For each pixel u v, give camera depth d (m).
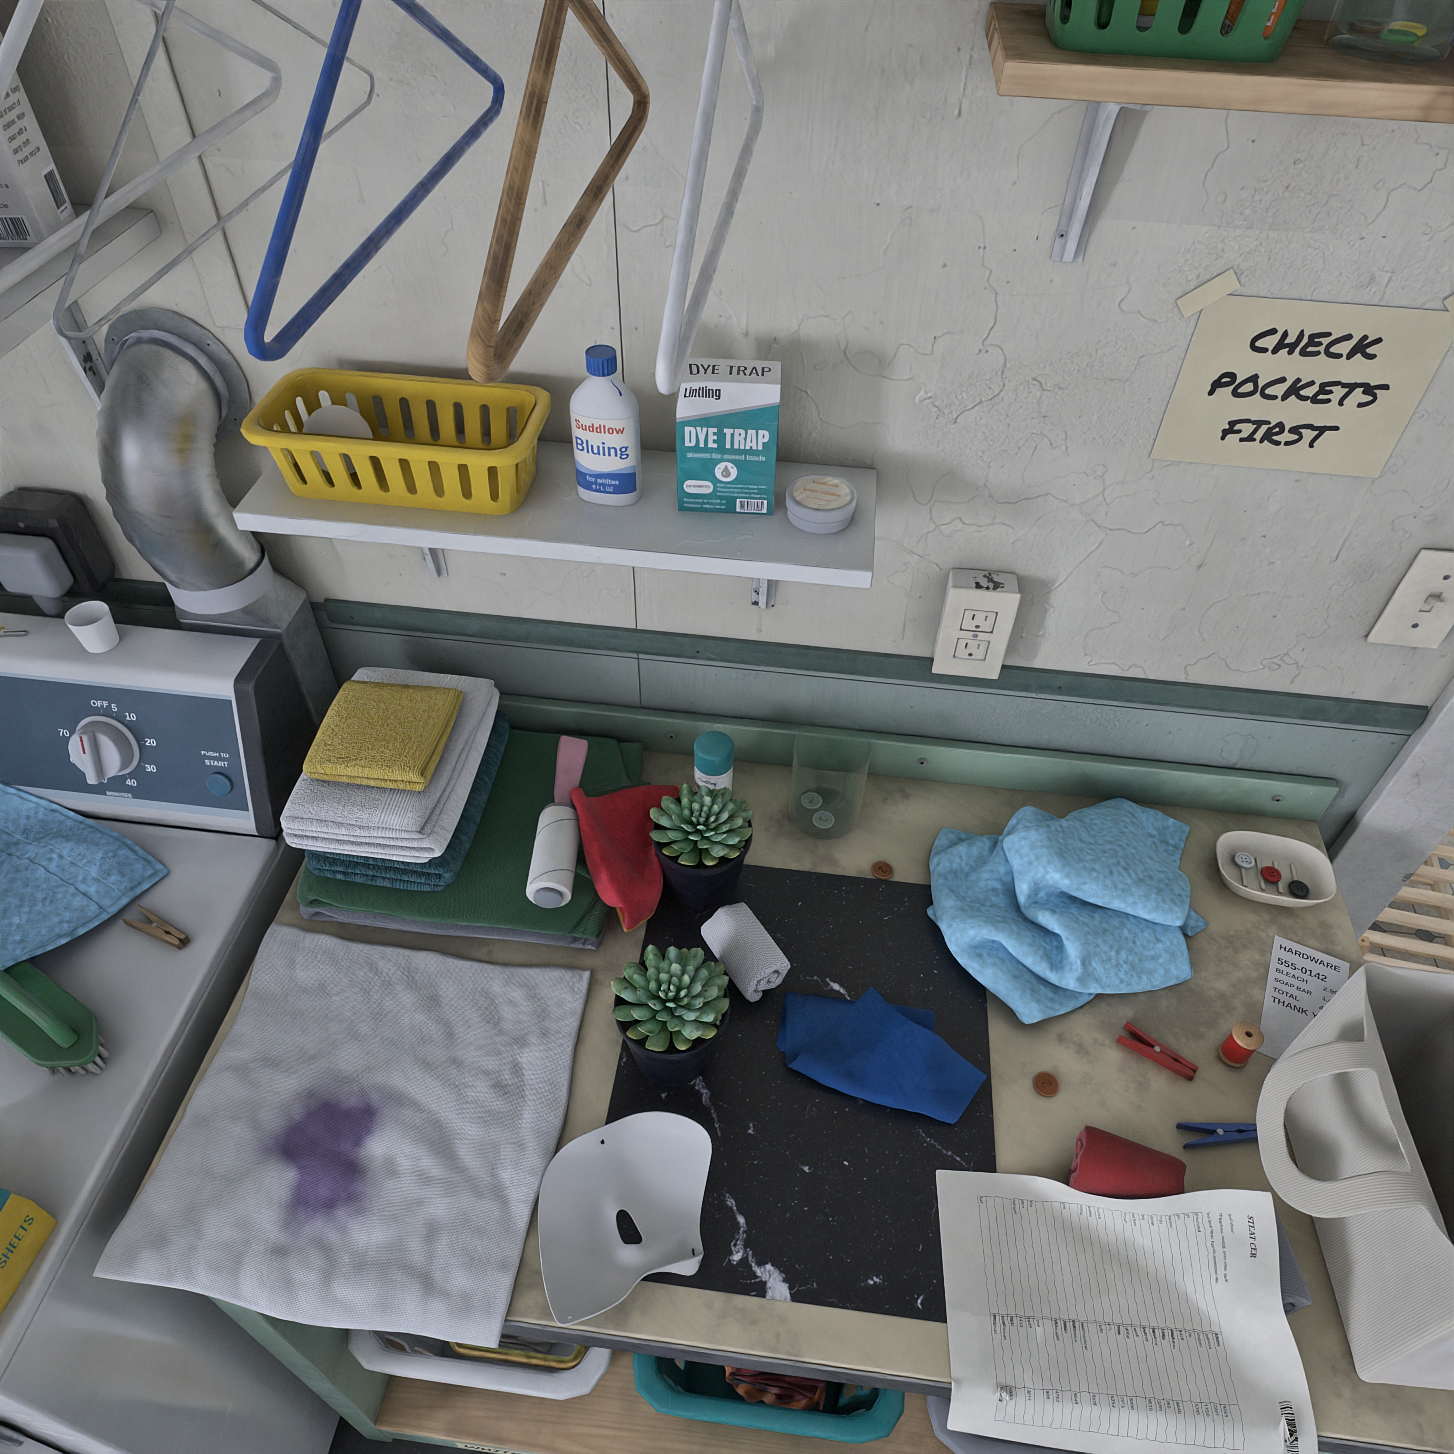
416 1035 1.009
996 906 1.101
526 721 1.266
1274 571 1.010
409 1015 1.021
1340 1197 0.771
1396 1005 0.910
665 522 0.913
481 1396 1.475
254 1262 0.864
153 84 0.811
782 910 1.121
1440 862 2.325
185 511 0.971
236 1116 0.949
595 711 1.241
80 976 1.031
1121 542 1.007
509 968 1.062
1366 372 0.861
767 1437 1.450
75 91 0.826
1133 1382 0.821
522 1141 0.940
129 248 0.862
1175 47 0.617
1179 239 0.807
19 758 1.141
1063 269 0.833
